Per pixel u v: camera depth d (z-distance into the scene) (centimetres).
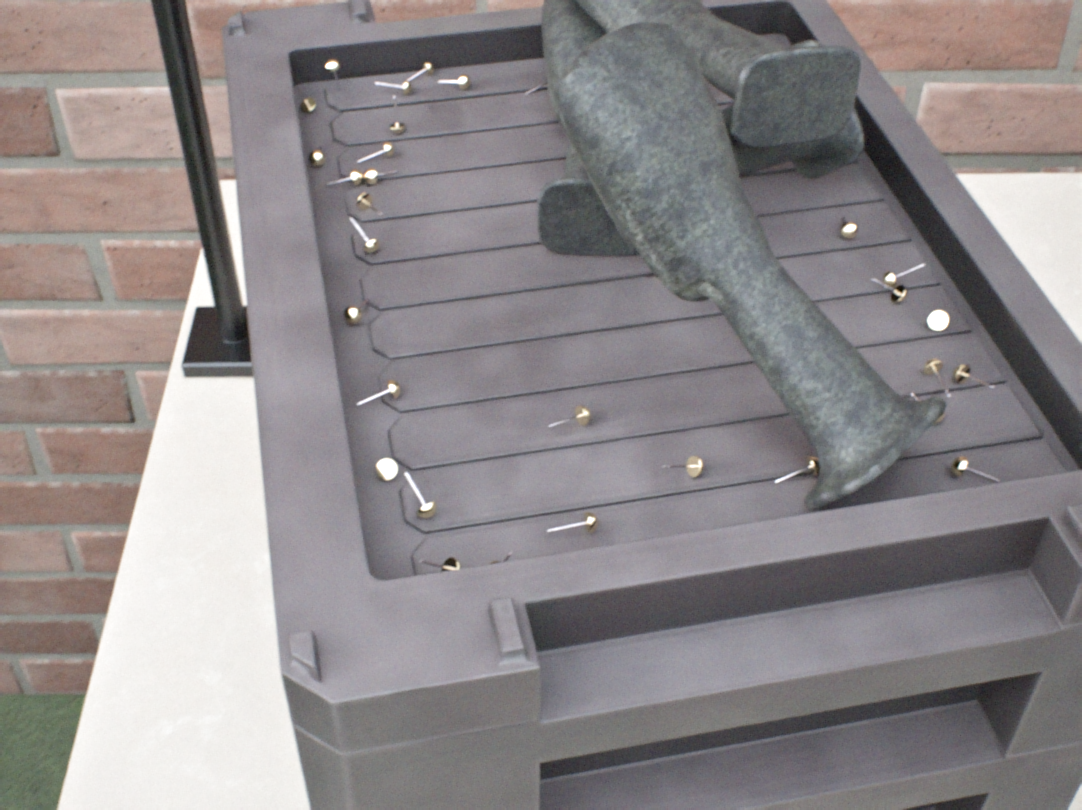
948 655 39.9
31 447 135.5
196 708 70.6
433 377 46.4
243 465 82.9
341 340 48.0
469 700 36.5
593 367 46.8
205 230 82.9
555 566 38.5
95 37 104.6
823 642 39.9
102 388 129.7
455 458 43.7
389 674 35.9
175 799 66.8
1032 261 97.3
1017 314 46.4
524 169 55.3
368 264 51.1
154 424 133.4
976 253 48.8
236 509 80.4
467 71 60.7
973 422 44.9
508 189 54.3
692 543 39.2
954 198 51.2
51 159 112.3
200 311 91.4
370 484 43.1
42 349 126.1
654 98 39.9
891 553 39.6
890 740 45.5
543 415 45.1
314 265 48.3
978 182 104.2
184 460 83.2
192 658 72.8
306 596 37.8
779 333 40.6
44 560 147.2
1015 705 43.7
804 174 54.8
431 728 37.0
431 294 49.6
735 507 42.2
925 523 39.7
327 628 37.0
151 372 128.6
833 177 54.9
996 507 40.2
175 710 70.5
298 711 36.9
